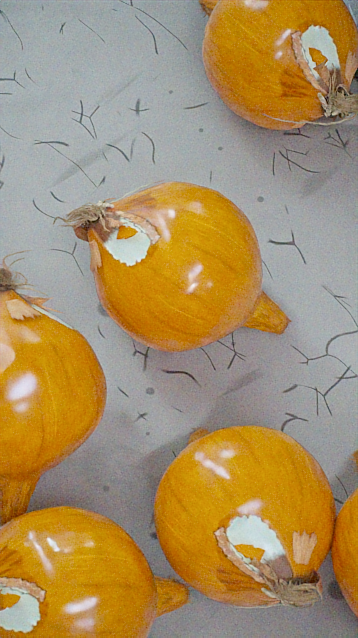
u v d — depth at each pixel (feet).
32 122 2.603
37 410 2.166
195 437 2.331
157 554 2.304
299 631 2.258
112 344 2.441
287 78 2.428
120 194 2.549
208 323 2.265
